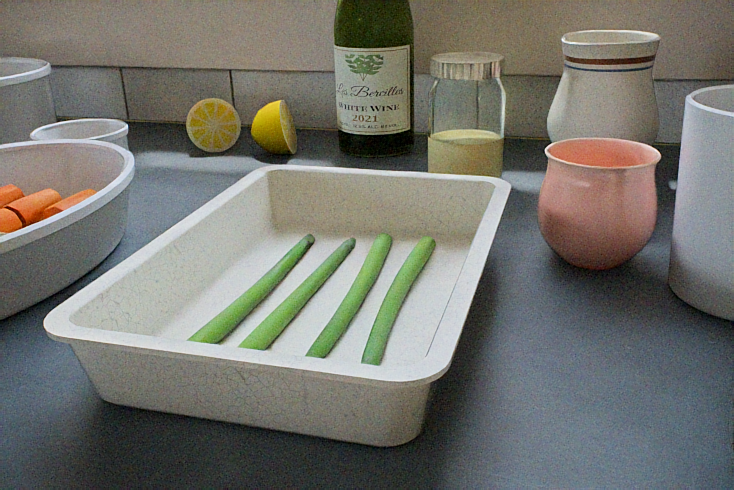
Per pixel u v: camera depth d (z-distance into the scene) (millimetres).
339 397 317
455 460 322
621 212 465
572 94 646
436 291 464
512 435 337
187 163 764
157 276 424
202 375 333
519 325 431
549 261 514
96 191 629
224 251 497
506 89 810
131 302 400
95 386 360
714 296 428
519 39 771
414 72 815
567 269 501
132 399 357
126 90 942
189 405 347
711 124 401
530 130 820
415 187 545
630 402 358
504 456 324
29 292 459
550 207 487
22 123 797
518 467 317
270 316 418
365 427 323
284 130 761
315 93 873
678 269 450
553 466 317
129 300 399
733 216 405
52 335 339
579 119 641
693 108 415
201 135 794
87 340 332
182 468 322
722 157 400
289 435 342
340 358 394
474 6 770
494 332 424
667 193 638
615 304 452
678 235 446
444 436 338
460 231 543
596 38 686
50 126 739
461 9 775
